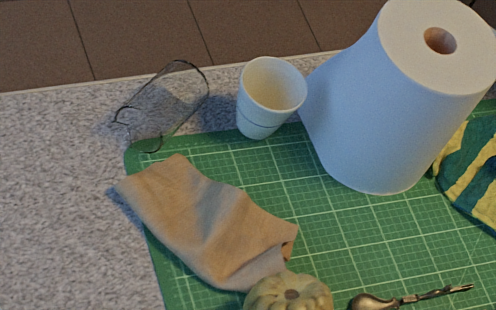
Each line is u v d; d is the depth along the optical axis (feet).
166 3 8.067
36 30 7.567
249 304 3.259
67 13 7.738
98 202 3.549
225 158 3.789
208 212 3.524
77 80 7.411
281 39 8.184
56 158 3.603
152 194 3.534
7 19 7.551
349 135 3.688
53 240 3.420
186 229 3.520
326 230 3.730
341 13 8.534
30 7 7.674
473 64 3.461
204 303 3.430
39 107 3.705
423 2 3.568
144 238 3.518
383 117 3.524
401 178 3.799
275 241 3.631
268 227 3.640
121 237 3.496
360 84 3.542
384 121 3.534
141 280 3.425
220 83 3.997
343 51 3.905
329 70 3.866
